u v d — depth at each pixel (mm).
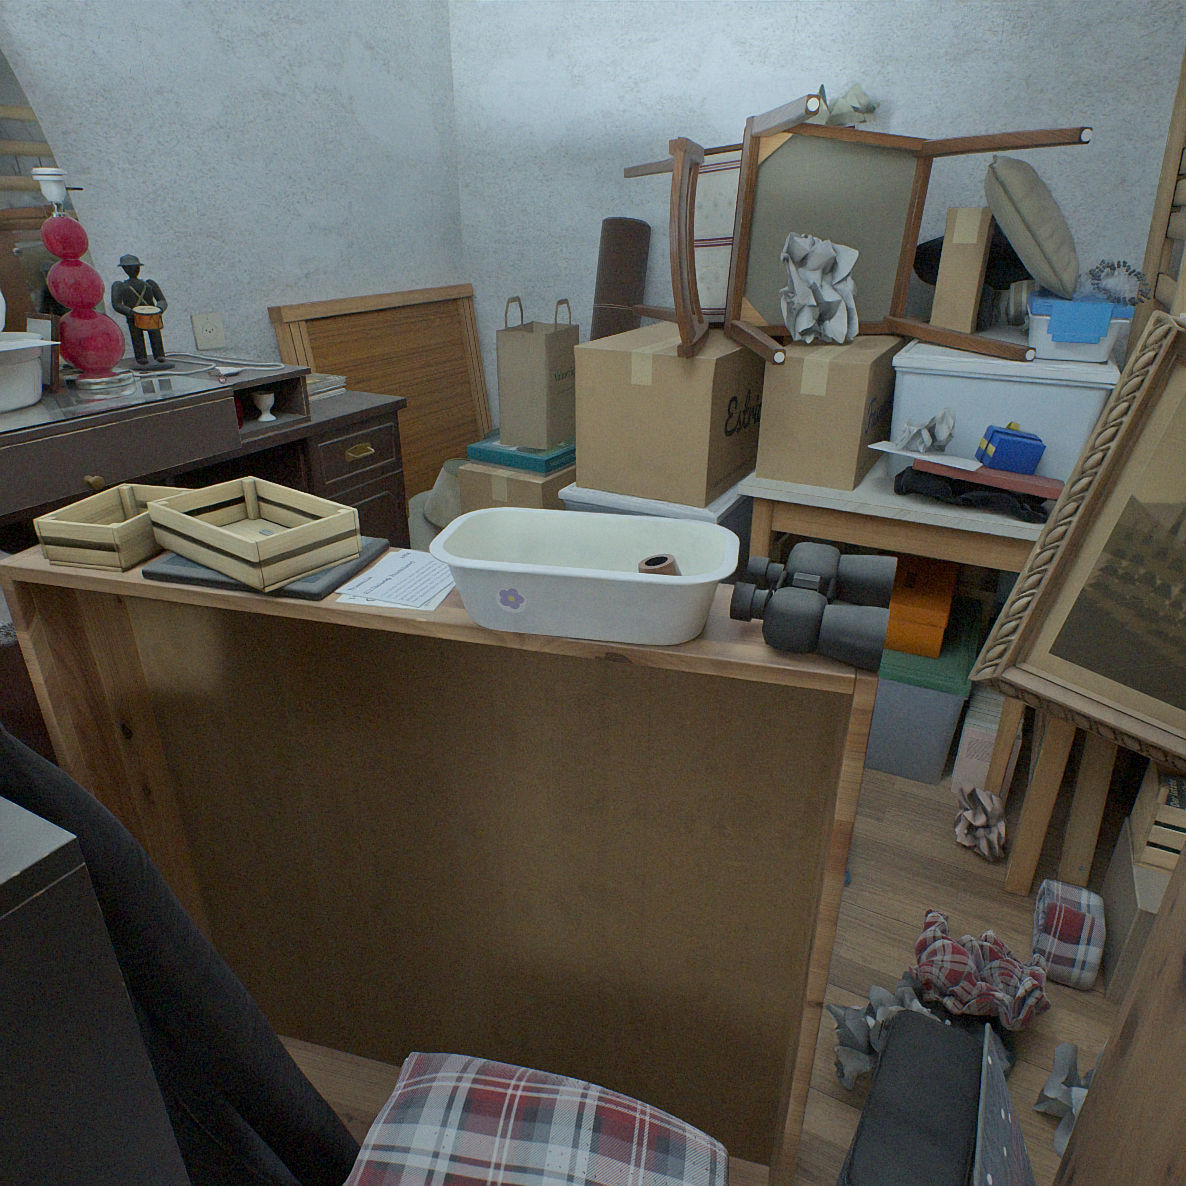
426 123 2749
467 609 753
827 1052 1339
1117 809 1885
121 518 970
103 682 1023
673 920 1021
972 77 2150
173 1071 757
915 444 1616
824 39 2272
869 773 2001
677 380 1789
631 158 2634
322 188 2429
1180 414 1282
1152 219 2005
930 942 1346
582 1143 836
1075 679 1345
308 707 1034
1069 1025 1385
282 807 1121
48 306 1770
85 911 496
